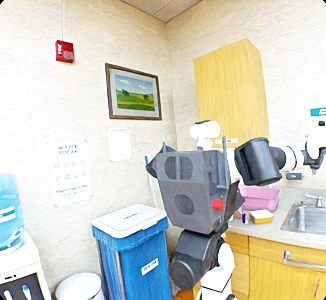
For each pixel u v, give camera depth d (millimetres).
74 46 1347
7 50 1022
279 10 1301
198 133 787
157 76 1951
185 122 2066
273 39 1373
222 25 1652
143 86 1820
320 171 1249
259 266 1039
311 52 1202
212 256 667
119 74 1627
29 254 776
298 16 1214
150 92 1888
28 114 1123
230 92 1350
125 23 1700
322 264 798
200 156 575
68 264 1247
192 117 1995
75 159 1336
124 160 1642
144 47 1866
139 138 1773
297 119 1330
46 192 1184
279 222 1061
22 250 794
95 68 1473
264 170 575
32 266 777
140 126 1788
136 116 1728
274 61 1393
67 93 1309
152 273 1273
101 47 1515
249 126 1280
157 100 1956
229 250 739
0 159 1002
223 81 1379
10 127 1047
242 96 1293
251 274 1076
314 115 1246
